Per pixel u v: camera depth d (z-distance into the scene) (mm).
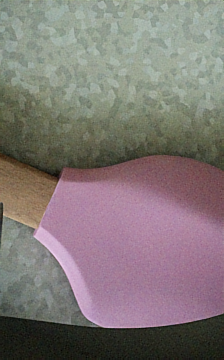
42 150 252
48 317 248
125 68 260
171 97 263
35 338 101
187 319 246
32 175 239
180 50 265
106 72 258
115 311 241
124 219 242
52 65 254
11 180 238
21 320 105
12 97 251
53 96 254
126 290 241
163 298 244
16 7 253
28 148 251
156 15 264
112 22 260
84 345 101
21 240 248
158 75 262
